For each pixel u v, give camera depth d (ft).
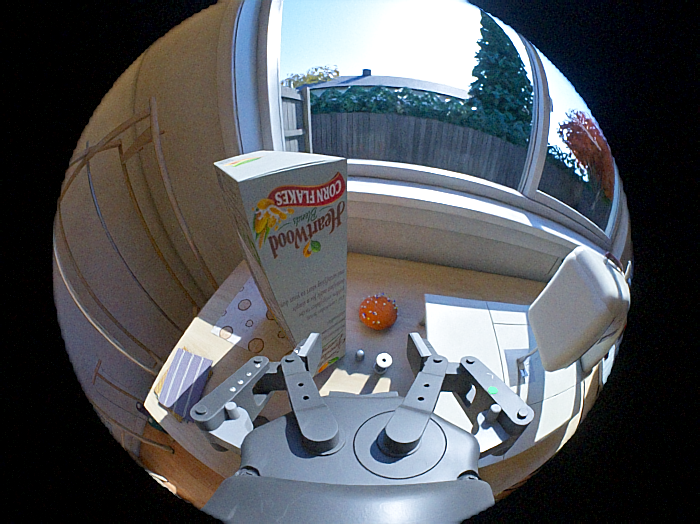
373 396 0.221
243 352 1.013
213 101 1.076
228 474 0.381
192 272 3.250
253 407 0.228
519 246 1.322
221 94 0.995
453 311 0.957
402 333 1.138
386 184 1.493
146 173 1.781
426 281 1.501
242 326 1.163
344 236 0.492
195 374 0.810
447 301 1.018
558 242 0.991
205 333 1.085
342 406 0.200
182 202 2.008
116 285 1.569
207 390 0.770
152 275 2.383
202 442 0.496
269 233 0.343
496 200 1.426
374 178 1.642
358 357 0.975
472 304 0.983
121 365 1.355
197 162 1.555
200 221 2.160
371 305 1.150
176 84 0.862
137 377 1.654
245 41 0.713
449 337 0.832
